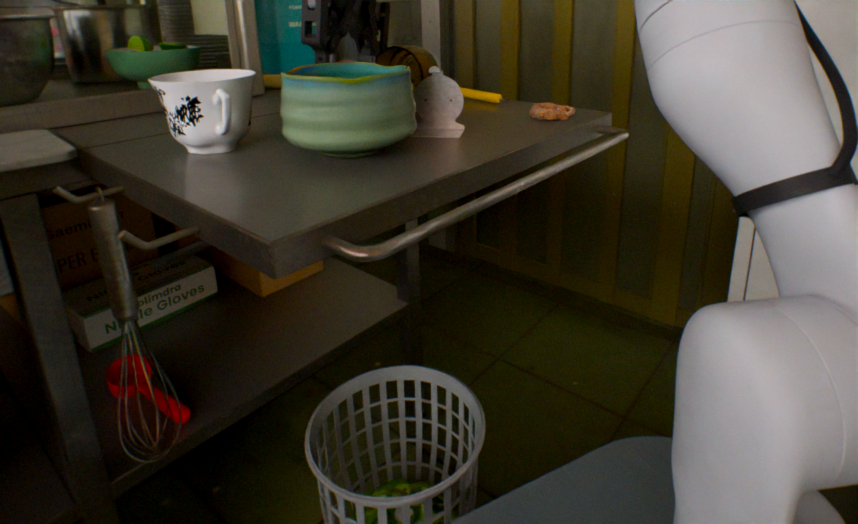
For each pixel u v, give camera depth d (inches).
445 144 20.53
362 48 25.63
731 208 46.26
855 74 32.98
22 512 22.59
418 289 38.29
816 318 10.36
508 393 43.88
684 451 11.96
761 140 11.65
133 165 18.46
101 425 27.23
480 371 46.53
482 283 61.10
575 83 53.46
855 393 9.38
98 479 23.43
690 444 11.61
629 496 21.51
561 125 23.34
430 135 21.78
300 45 34.41
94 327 32.72
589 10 50.80
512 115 25.55
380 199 14.88
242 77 19.02
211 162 18.67
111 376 29.23
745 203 12.39
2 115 22.71
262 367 31.38
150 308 35.31
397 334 51.94
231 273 41.25
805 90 11.41
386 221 15.09
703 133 12.57
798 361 9.58
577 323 53.22
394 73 17.96
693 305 51.08
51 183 20.22
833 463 9.29
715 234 47.63
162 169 17.96
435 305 56.81
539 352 48.91
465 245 67.36
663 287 51.91
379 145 18.03
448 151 19.56
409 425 40.71
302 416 41.82
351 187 15.89
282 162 18.53
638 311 54.39
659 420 40.75
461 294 58.87
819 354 9.71
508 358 48.16
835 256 11.05
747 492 9.98
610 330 52.00
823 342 9.87
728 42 11.77
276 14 33.43
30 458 25.30
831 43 33.38
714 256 48.13
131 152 20.12
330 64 21.07
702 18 12.16
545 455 37.82
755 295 39.73
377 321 35.73
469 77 60.83
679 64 12.43
